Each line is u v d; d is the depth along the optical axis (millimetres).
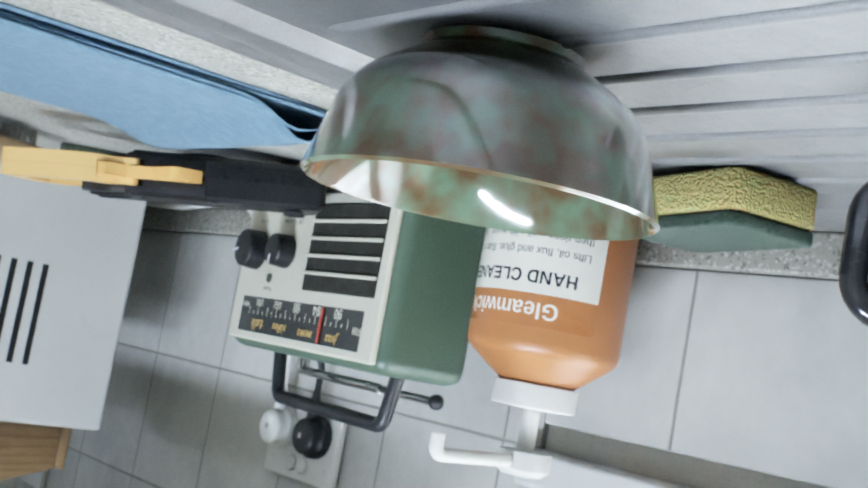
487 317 724
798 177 593
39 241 1090
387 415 825
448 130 385
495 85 391
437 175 516
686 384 777
